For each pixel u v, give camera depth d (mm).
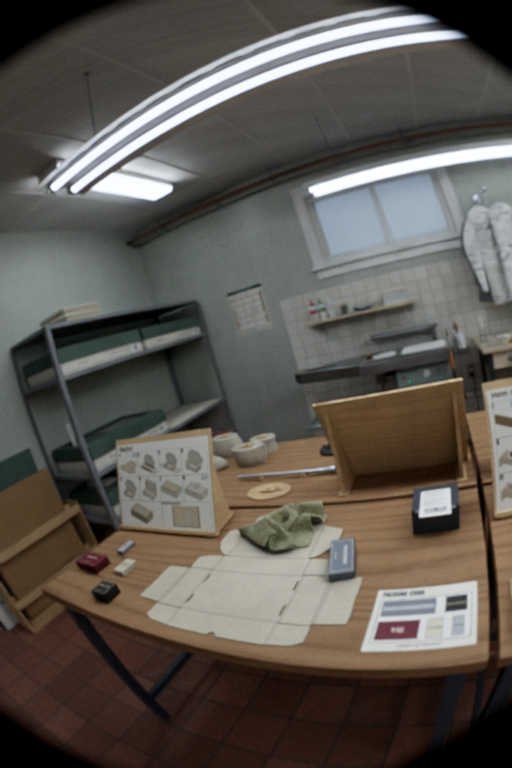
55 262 2816
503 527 684
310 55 778
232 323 3622
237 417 3881
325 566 811
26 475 2277
